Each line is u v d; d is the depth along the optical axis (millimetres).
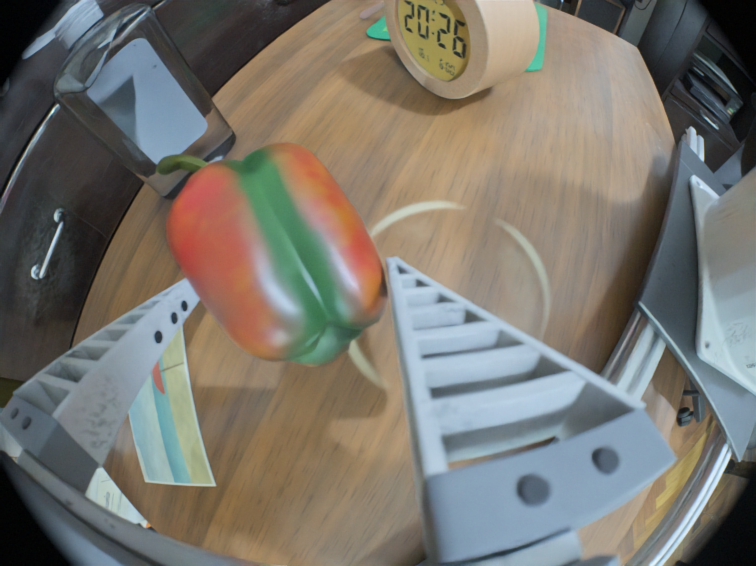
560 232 139
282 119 189
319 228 86
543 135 161
